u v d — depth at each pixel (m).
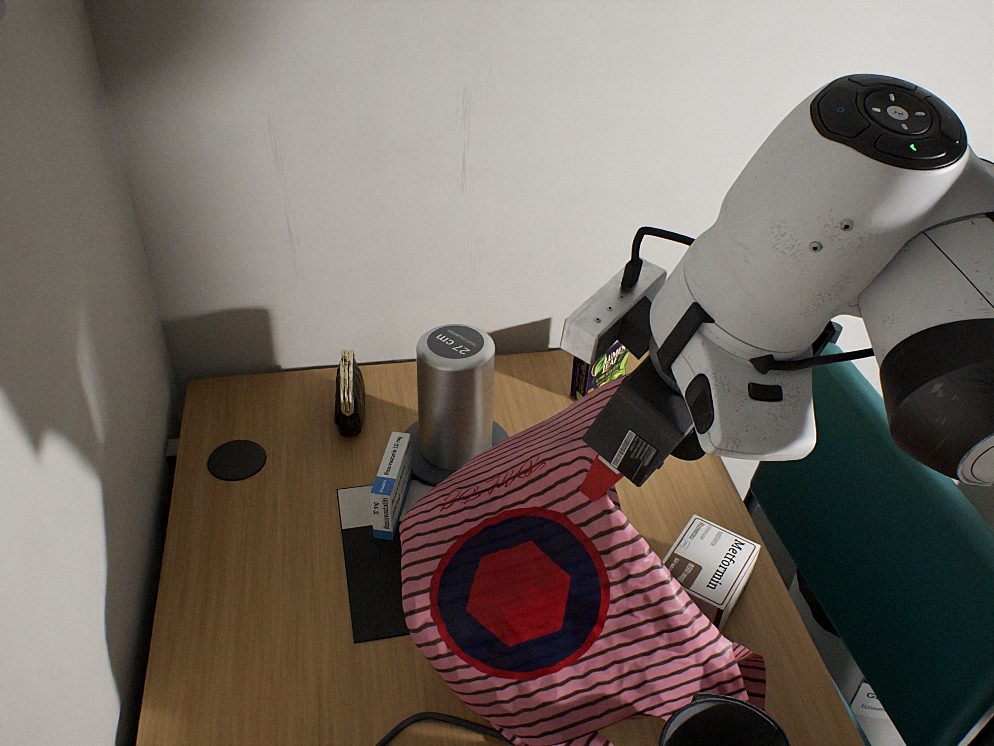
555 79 1.038
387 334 1.224
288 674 0.864
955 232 0.459
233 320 1.171
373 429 1.128
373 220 1.113
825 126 0.424
